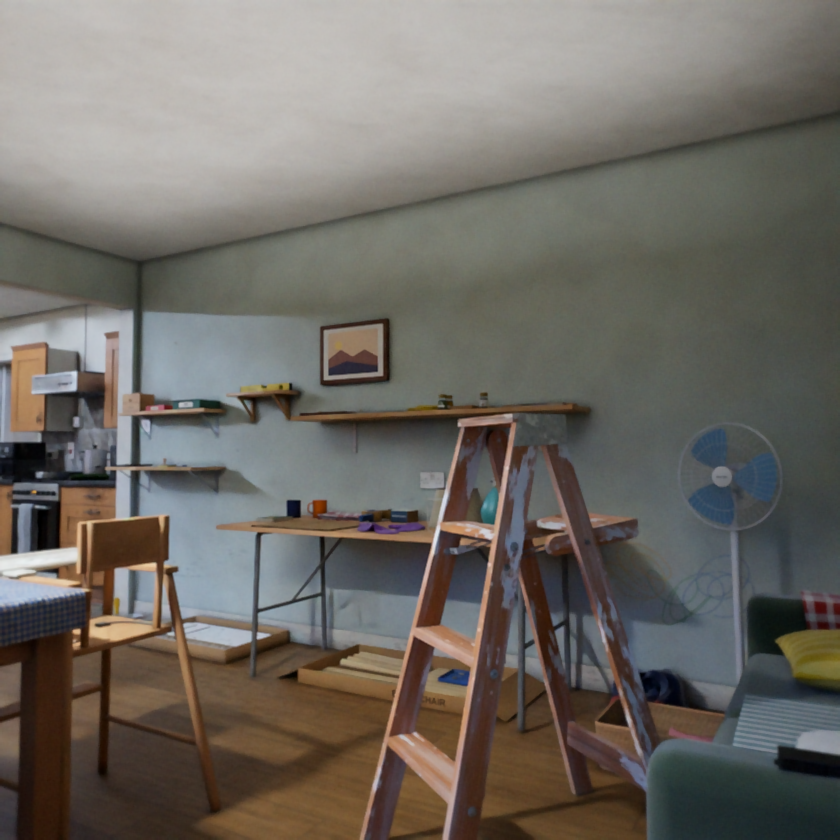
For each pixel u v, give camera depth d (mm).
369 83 2633
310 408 4183
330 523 3529
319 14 2222
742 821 1056
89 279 4663
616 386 3286
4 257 4189
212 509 4547
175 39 2350
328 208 3948
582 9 2204
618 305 3298
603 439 3305
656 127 2997
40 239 4383
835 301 2859
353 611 3966
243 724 2876
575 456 3368
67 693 1850
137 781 2372
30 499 5687
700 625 3059
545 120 2929
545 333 3471
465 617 3619
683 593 3099
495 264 3623
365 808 2181
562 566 3256
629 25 2287
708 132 3046
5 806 2206
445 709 3006
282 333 4317
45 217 4070
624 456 3253
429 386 3785
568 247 3432
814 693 1922
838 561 2814
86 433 6261
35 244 4355
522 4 2178
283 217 4092
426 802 2217
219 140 3097
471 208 3706
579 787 2260
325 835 2026
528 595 2166
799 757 1065
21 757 1684
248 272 4481
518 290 3553
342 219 4127
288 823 2094
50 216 4054
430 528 3328
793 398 2919
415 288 3856
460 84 2643
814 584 2852
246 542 4389
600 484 3303
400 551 3830
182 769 2462
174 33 2317
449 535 2051
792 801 1031
